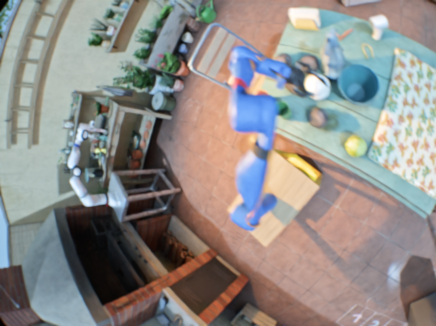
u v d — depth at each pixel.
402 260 0.919
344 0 0.996
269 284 1.651
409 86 0.471
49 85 1.212
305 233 1.464
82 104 1.676
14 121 0.984
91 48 1.408
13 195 1.171
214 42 1.033
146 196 1.827
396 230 0.993
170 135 2.417
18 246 1.063
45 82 1.153
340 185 1.298
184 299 1.273
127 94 2.069
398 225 0.986
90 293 0.889
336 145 0.708
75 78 1.445
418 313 0.562
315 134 0.760
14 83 0.819
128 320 1.042
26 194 1.355
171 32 1.815
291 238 1.537
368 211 1.155
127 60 1.865
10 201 1.135
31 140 1.232
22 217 1.334
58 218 1.293
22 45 0.676
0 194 0.980
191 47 2.189
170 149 2.421
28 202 1.400
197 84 2.124
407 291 0.815
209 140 2.034
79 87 1.541
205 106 2.057
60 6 0.777
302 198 0.816
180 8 1.677
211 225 2.058
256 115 0.363
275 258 1.622
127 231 1.716
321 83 0.638
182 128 2.278
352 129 0.662
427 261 0.748
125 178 2.768
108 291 1.424
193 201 2.204
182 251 2.160
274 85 0.857
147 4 1.573
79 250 1.657
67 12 0.914
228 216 1.921
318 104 0.742
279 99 0.848
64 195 1.903
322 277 1.346
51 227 1.175
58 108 1.430
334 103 0.700
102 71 1.681
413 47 0.416
